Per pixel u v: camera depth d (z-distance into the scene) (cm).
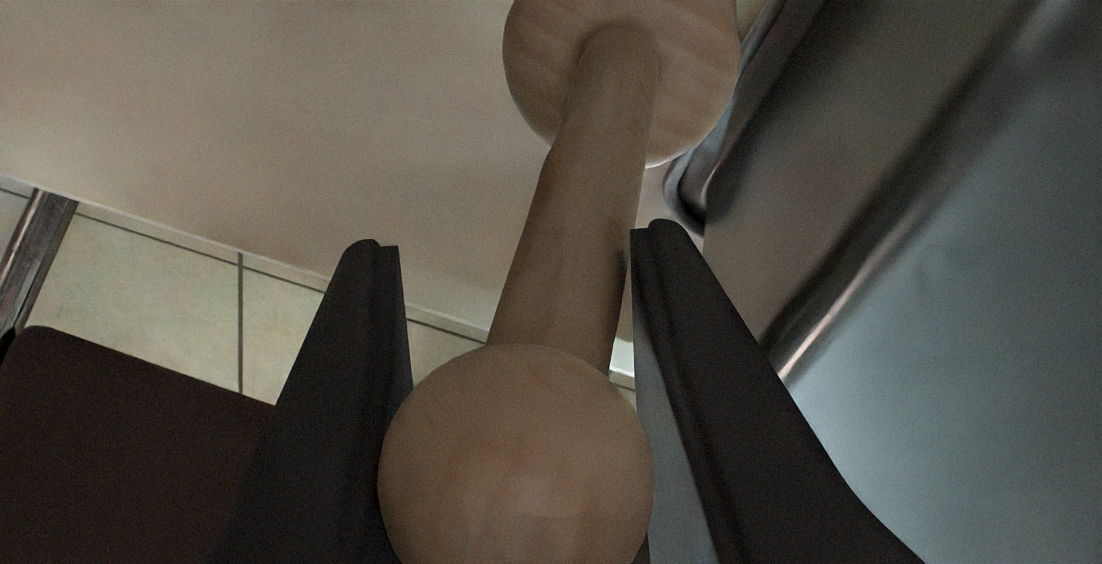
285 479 8.3
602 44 14.6
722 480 8.2
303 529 8.0
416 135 36.0
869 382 26.5
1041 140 21.3
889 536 7.8
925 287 24.2
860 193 24.4
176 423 73.6
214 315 202.0
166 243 192.0
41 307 211.4
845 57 27.4
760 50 31.2
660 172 34.9
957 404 26.4
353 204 38.5
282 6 33.8
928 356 25.5
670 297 9.6
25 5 35.8
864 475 28.7
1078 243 22.7
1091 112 20.7
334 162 37.5
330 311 9.6
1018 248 23.1
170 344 210.4
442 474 7.6
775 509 8.0
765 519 7.9
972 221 22.9
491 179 36.5
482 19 32.6
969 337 24.9
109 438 72.9
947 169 22.3
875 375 26.3
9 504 71.3
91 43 36.3
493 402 7.7
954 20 22.6
